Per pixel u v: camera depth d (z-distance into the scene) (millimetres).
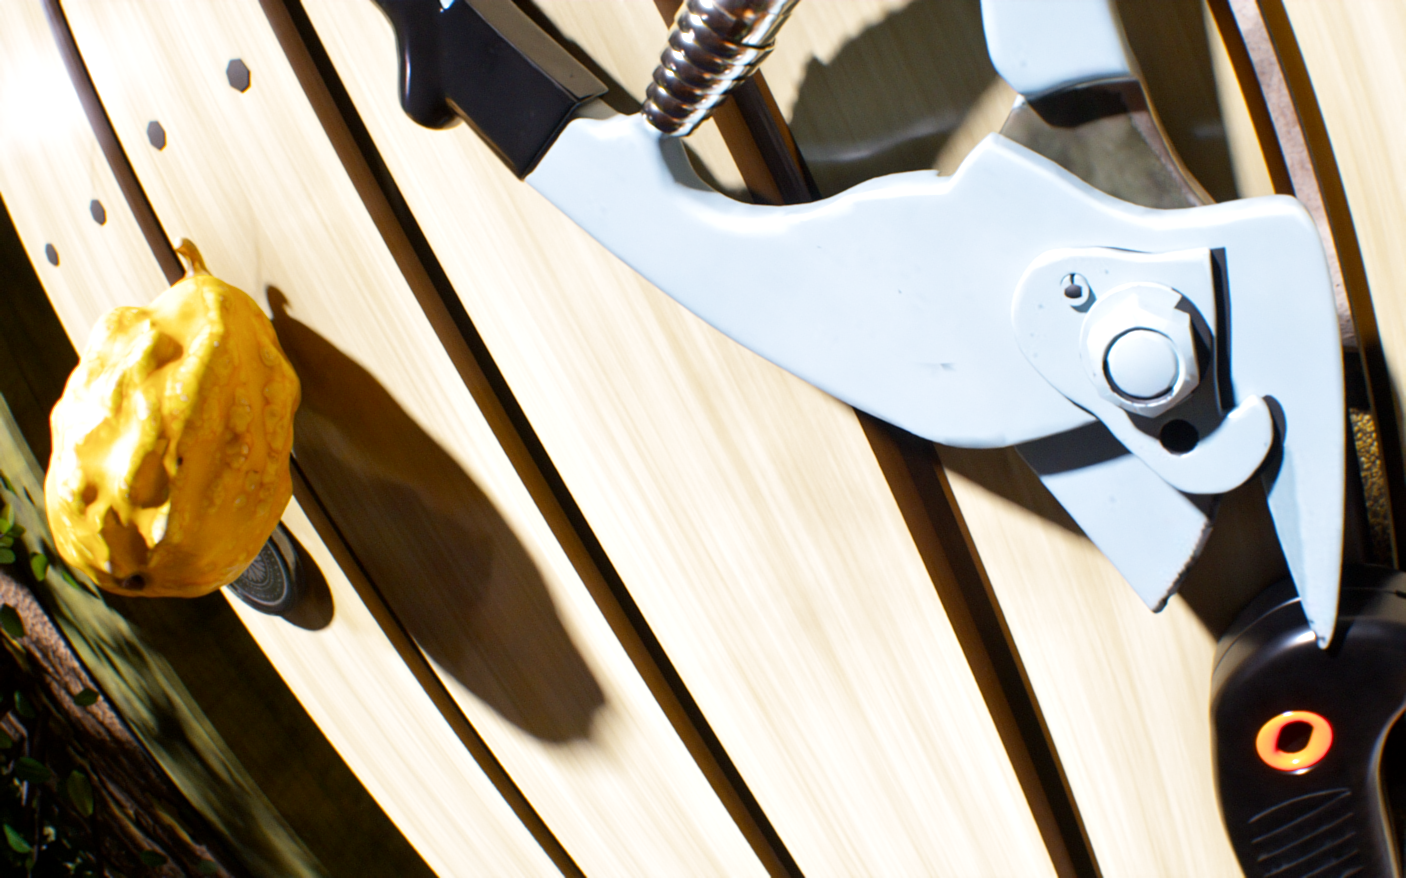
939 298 151
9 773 962
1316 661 155
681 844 294
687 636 246
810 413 200
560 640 266
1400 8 118
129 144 239
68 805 1024
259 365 223
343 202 220
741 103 179
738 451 212
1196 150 146
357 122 216
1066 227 138
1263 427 135
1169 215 133
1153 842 223
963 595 213
